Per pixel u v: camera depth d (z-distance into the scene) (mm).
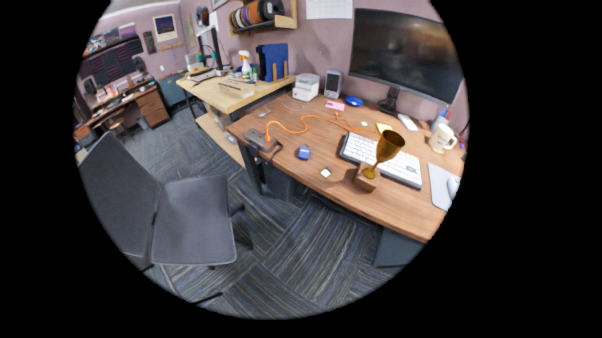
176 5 1712
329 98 721
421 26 216
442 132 249
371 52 415
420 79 308
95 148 223
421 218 142
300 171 339
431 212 138
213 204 491
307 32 736
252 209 859
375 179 246
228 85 668
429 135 357
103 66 1094
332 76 652
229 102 616
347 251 513
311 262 506
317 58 791
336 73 631
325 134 460
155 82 2078
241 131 511
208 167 1216
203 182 592
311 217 770
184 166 1217
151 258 235
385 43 355
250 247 585
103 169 232
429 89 291
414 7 258
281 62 819
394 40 323
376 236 531
